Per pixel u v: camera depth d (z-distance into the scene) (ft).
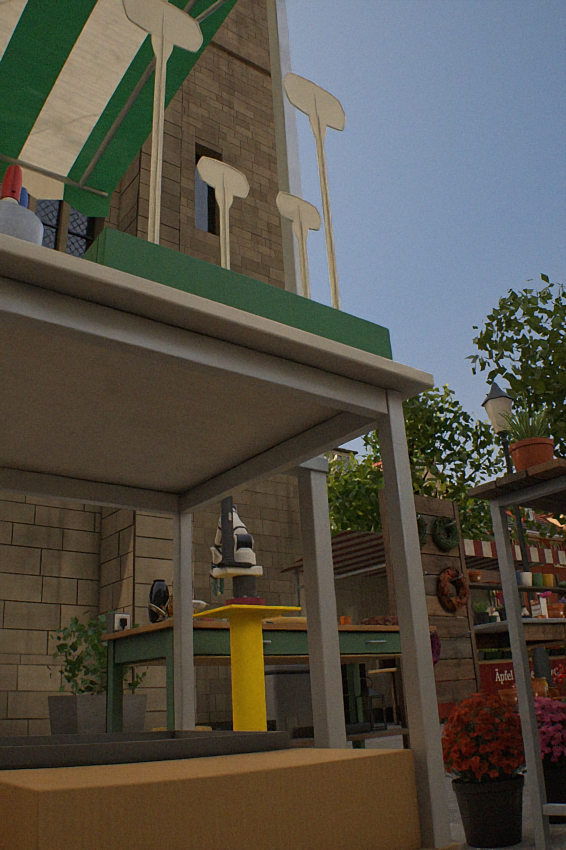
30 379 2.585
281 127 4.295
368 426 2.899
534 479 5.937
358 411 2.744
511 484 6.035
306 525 3.359
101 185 7.941
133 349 2.179
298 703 14.972
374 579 40.295
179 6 6.318
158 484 3.864
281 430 3.207
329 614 3.189
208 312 2.236
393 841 2.148
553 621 16.478
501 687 31.413
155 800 1.732
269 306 2.630
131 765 2.230
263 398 2.865
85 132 7.306
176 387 2.723
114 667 11.725
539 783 5.447
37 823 1.538
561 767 6.703
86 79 6.781
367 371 2.684
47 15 6.127
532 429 6.402
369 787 2.165
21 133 7.154
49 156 7.471
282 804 1.954
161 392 2.758
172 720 9.868
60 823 1.568
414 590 2.531
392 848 2.135
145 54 6.676
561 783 6.485
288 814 1.954
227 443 3.325
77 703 21.851
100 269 2.033
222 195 3.086
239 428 3.156
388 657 13.568
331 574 3.277
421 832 2.250
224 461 3.563
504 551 6.197
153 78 6.919
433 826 2.219
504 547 6.206
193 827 1.767
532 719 5.655
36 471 3.560
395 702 31.158
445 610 15.958
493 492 6.241
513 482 5.981
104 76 6.793
